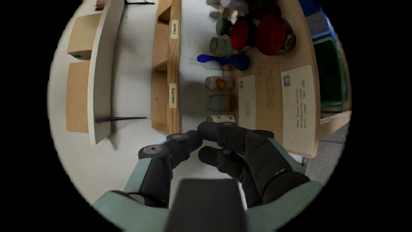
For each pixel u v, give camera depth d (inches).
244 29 19.59
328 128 13.15
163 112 25.10
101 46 15.88
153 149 4.46
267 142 3.49
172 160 4.72
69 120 13.81
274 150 2.98
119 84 23.35
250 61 20.66
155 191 2.66
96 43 14.61
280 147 3.17
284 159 2.52
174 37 20.35
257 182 2.57
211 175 27.97
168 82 19.91
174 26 20.39
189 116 27.07
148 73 25.04
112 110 22.80
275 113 15.99
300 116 12.47
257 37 14.94
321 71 29.15
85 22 15.01
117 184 22.02
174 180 25.59
